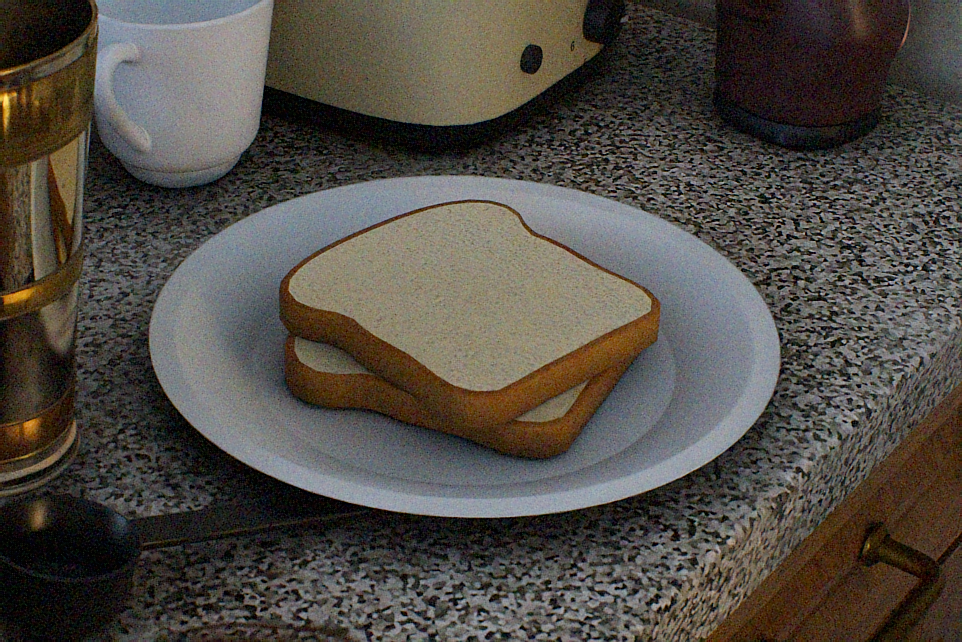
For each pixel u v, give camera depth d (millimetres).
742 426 644
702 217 802
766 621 760
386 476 635
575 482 624
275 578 594
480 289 688
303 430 659
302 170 825
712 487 642
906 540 872
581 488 611
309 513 608
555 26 853
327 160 834
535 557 608
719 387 673
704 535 620
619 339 667
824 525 761
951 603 974
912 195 826
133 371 689
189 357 671
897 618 774
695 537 619
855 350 718
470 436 652
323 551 606
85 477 634
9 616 554
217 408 645
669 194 818
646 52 944
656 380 694
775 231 794
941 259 780
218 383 666
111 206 792
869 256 779
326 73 835
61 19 597
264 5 770
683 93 905
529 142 855
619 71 924
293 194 806
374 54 819
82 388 678
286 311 679
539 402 649
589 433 664
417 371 644
